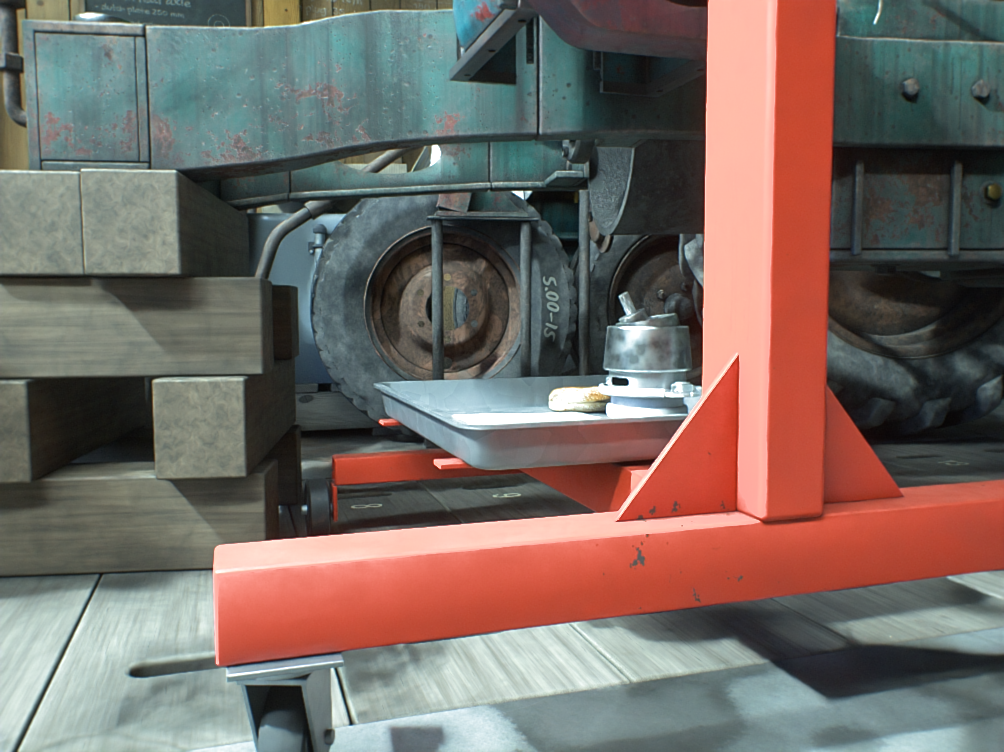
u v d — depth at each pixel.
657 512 0.617
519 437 0.770
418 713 0.707
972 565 0.676
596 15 0.711
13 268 1.015
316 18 3.593
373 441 2.135
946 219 1.276
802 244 0.602
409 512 1.397
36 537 1.066
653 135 1.101
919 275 1.966
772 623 0.903
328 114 1.056
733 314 0.634
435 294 2.014
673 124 1.092
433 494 1.533
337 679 0.774
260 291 1.071
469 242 2.118
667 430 0.818
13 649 0.843
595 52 1.018
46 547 1.068
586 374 2.083
